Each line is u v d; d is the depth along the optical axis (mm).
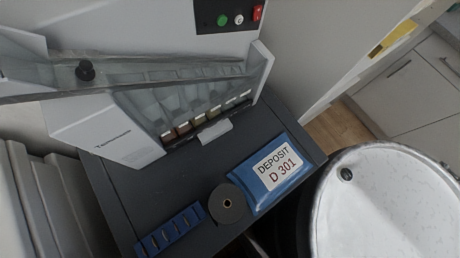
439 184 592
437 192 581
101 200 406
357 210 539
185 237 394
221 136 488
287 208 699
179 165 451
